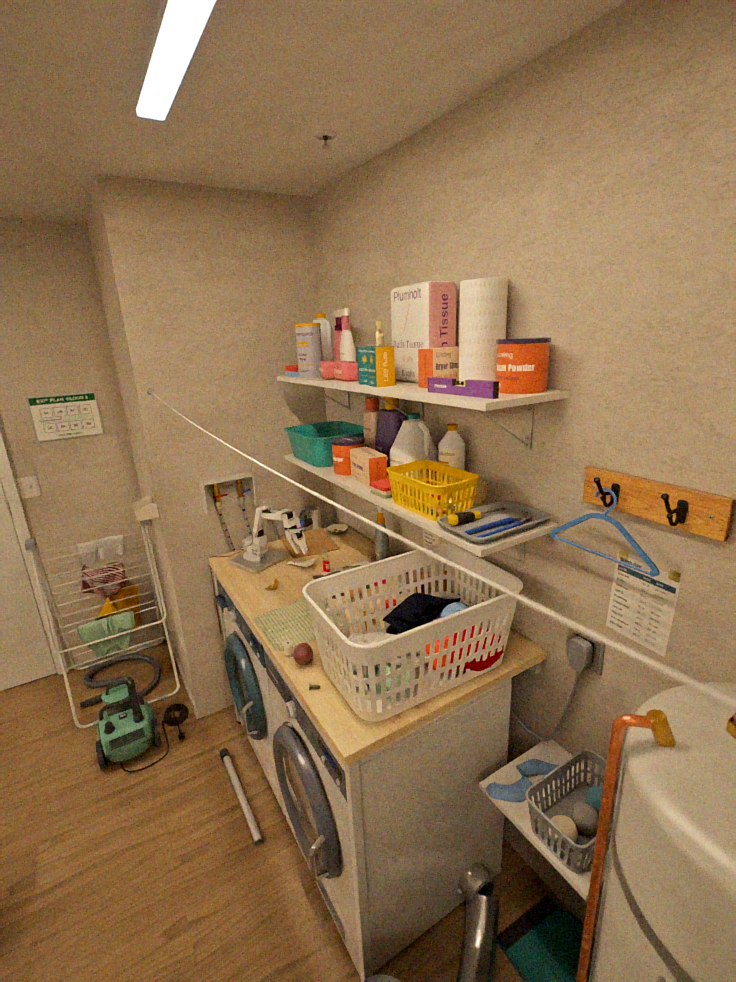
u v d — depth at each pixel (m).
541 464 1.332
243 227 2.026
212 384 2.114
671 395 1.006
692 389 0.969
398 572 1.537
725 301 0.893
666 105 0.912
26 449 2.523
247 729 1.846
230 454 2.231
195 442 2.136
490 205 1.308
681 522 1.018
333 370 1.787
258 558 2.075
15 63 1.046
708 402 0.949
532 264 1.232
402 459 1.636
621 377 1.090
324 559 2.100
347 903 1.394
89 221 2.282
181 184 1.873
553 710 1.477
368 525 2.280
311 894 1.674
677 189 0.924
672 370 0.995
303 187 1.998
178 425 2.082
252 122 1.381
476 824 1.537
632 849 0.736
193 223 1.927
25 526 2.590
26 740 2.391
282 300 2.184
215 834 1.892
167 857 1.816
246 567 2.028
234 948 1.534
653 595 1.125
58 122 1.327
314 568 2.023
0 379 2.398
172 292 1.947
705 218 0.894
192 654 2.375
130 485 2.827
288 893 1.680
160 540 2.364
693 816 0.645
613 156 1.012
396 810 1.309
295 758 1.425
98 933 1.590
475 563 1.505
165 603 2.895
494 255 1.330
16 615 2.684
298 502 2.476
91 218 2.172
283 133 1.464
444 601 1.498
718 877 0.589
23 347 2.414
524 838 1.725
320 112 1.338
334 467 1.888
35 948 1.558
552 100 1.101
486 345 1.275
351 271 1.972
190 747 2.305
